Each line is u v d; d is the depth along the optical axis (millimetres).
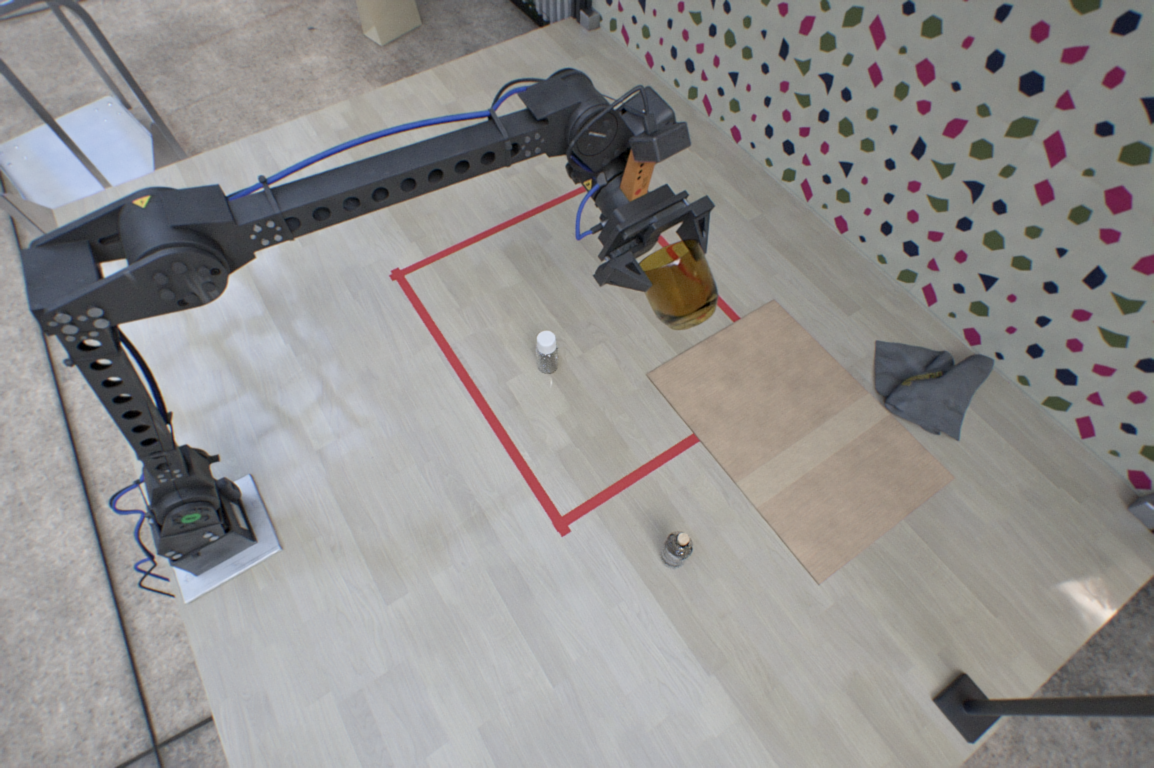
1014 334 971
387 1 2752
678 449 957
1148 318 798
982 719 765
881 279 1130
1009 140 837
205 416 978
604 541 884
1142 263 774
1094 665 1556
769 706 781
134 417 633
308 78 2715
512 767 745
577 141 587
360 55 2803
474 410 988
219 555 836
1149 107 693
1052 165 806
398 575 858
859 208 1111
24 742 1450
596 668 801
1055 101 768
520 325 1072
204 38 2857
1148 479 902
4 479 1775
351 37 2871
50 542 1686
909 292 1107
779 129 1182
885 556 877
